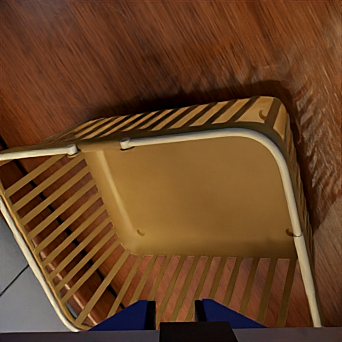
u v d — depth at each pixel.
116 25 0.272
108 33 0.276
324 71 0.239
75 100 0.312
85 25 0.280
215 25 0.249
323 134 0.257
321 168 0.268
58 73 0.306
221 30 0.249
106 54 0.284
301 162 0.271
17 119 0.343
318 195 0.278
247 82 0.259
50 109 0.325
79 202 0.364
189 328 0.057
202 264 0.347
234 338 0.053
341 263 0.297
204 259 0.343
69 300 0.377
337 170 0.265
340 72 0.236
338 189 0.271
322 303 0.321
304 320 0.336
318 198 0.279
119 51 0.280
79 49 0.290
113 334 0.058
